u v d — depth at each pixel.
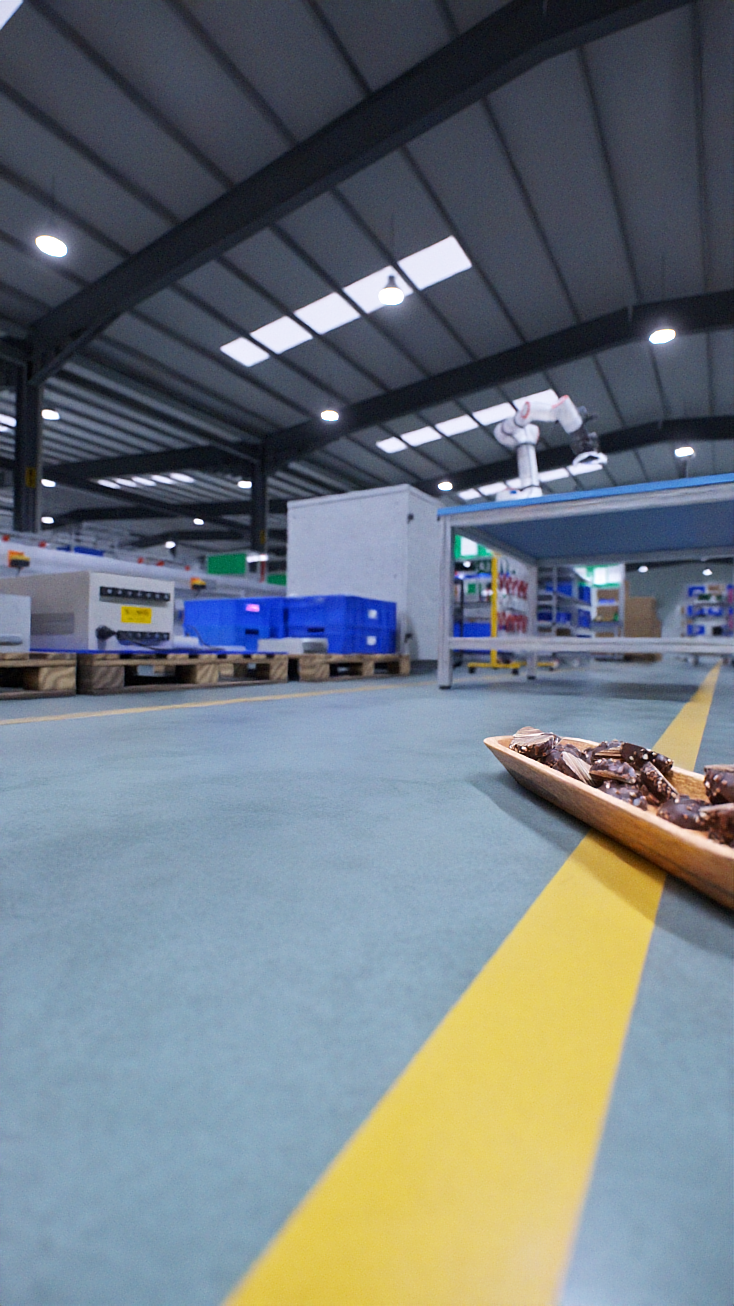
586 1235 0.165
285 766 0.817
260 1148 0.193
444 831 0.534
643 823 0.406
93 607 1.989
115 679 1.977
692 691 2.647
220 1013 0.263
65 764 0.806
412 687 2.610
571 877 0.427
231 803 0.618
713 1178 0.184
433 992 0.282
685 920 0.363
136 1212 0.170
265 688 2.391
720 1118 0.208
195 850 0.474
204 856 0.460
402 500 3.795
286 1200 0.175
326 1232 0.164
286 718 1.377
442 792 0.681
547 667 6.540
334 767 0.815
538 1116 0.207
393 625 3.692
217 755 0.891
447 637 2.468
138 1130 0.199
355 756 0.902
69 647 2.026
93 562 3.682
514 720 1.411
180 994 0.277
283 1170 0.185
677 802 0.479
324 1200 0.174
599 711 1.664
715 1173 0.186
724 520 2.499
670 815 0.472
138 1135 0.197
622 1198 0.177
